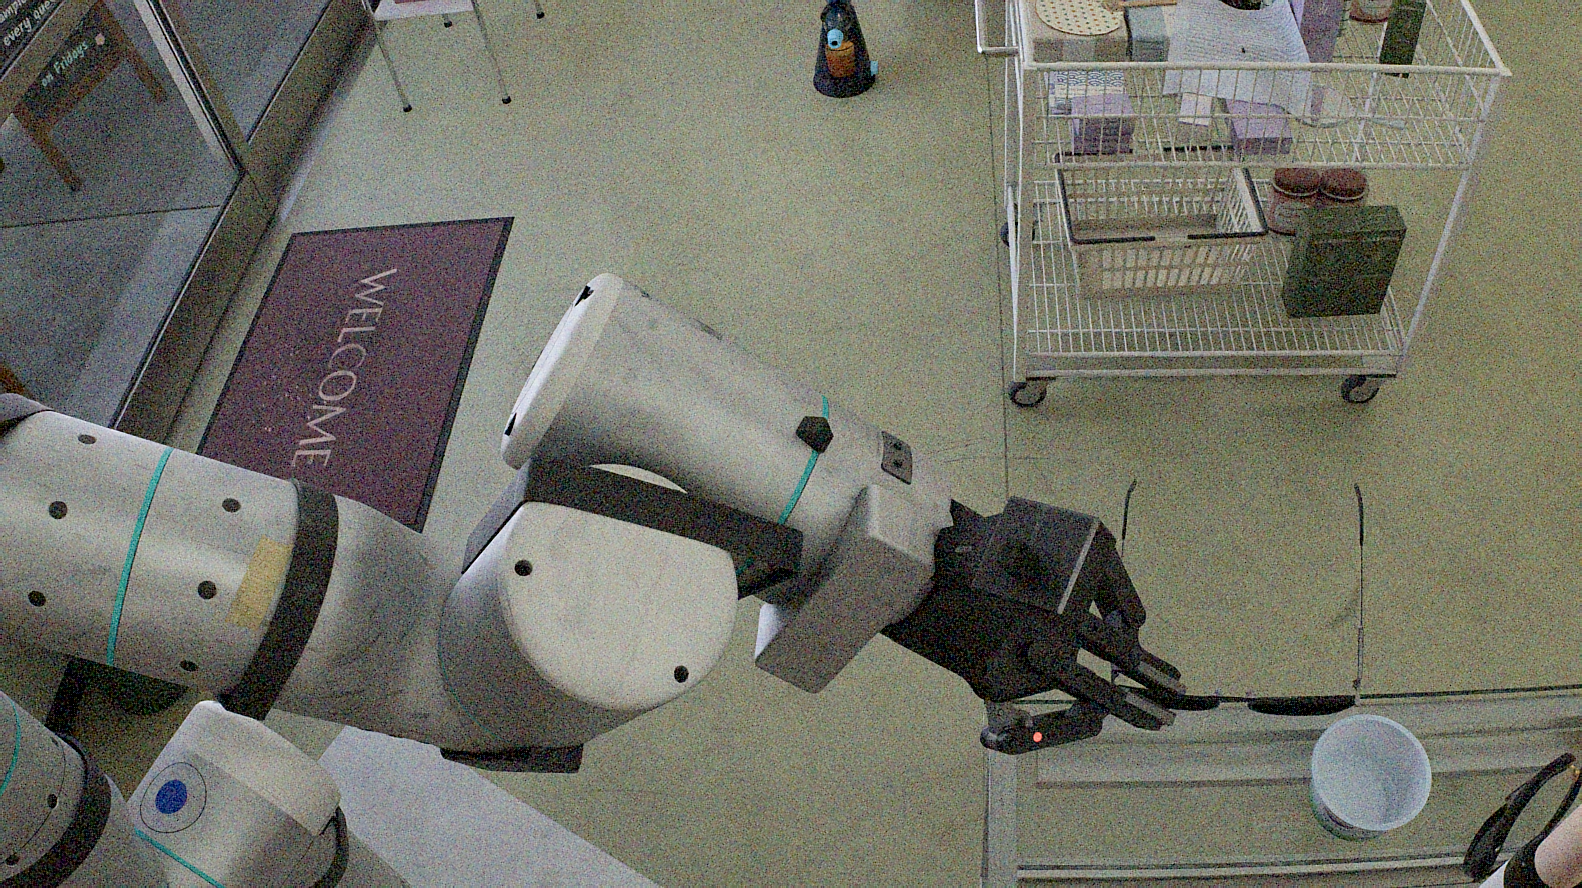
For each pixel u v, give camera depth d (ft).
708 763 6.471
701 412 1.698
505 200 9.604
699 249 8.968
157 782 2.365
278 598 1.654
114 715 7.030
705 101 10.101
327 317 8.991
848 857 6.059
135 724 6.976
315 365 8.686
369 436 8.189
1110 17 6.557
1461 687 6.155
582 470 1.588
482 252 9.220
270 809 2.394
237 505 1.681
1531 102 9.072
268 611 1.648
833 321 8.363
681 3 11.120
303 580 1.662
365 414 8.320
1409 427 7.256
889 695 6.599
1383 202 8.508
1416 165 5.868
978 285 8.420
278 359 8.777
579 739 1.751
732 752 6.496
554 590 1.512
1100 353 7.212
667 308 1.775
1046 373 7.382
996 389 7.831
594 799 6.409
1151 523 7.071
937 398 7.841
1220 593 6.727
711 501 1.662
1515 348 7.533
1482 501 6.855
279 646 1.650
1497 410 7.247
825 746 6.456
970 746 6.357
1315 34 6.207
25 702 6.632
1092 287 7.537
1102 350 7.931
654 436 1.680
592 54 10.760
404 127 10.433
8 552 1.510
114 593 1.570
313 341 8.847
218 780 2.361
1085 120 5.992
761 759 6.452
